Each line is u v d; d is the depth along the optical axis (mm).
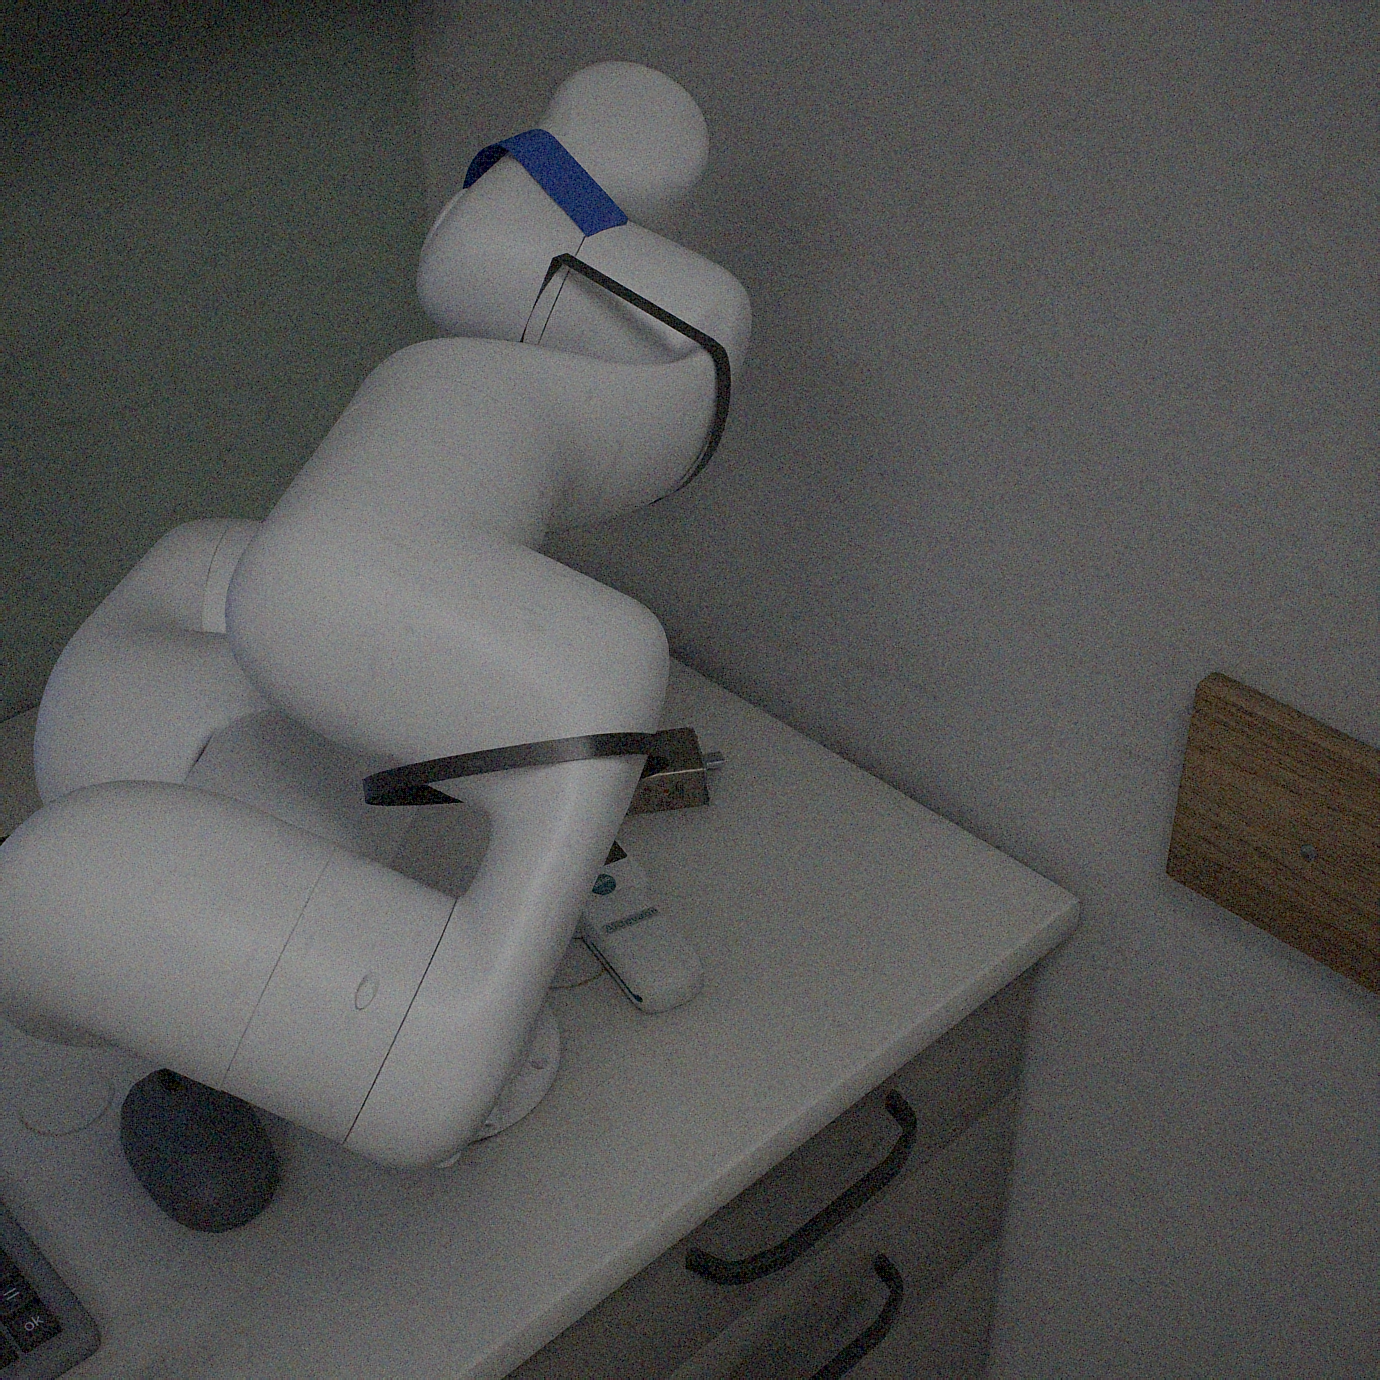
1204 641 1062
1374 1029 1085
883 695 1268
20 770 1291
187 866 616
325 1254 983
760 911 1180
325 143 1330
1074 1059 1277
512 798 647
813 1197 1158
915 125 1062
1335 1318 1200
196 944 610
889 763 1291
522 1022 634
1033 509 1112
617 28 1197
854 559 1236
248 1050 617
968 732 1225
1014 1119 1348
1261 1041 1151
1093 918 1211
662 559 1379
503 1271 974
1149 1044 1220
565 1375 1044
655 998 1103
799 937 1162
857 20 1061
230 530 916
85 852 613
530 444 720
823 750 1303
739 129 1157
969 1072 1236
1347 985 1087
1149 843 1151
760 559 1302
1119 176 982
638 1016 1111
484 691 635
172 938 609
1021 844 1231
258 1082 624
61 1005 623
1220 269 962
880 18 1050
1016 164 1024
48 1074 1079
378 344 1432
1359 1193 1143
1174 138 951
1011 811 1225
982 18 1003
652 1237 997
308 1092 622
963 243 1071
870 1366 1316
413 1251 984
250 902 616
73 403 1278
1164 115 950
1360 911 1033
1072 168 1000
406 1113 619
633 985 1105
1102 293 1018
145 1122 1009
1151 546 1062
